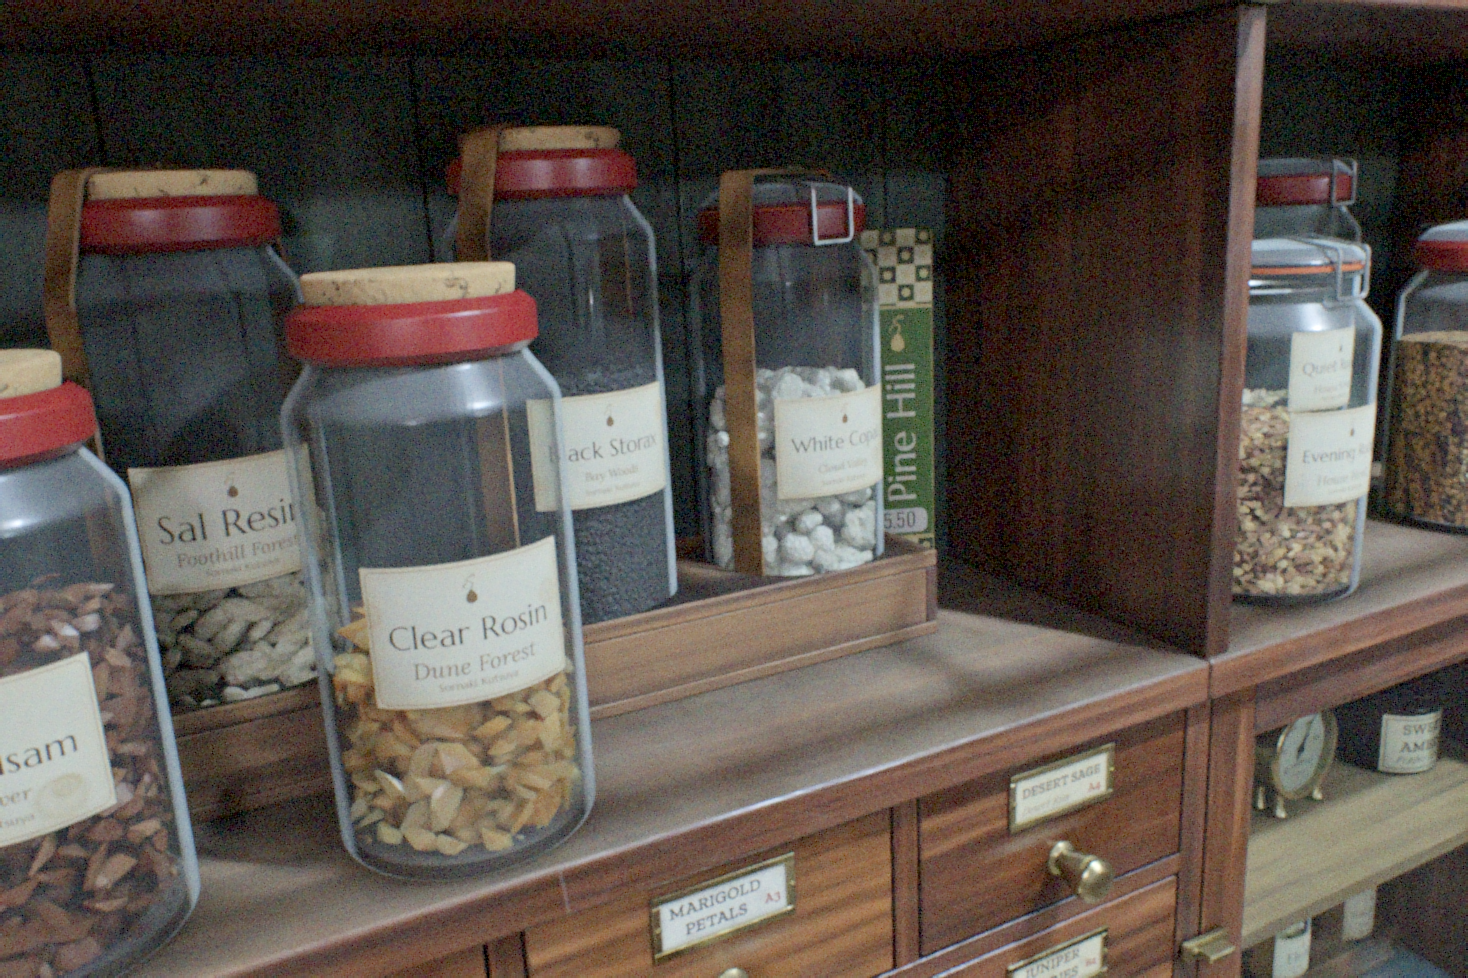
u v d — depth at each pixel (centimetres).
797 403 60.5
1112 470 65.5
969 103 71.6
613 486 56.0
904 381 70.8
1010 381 72.2
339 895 43.9
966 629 67.5
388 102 58.3
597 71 63.0
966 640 65.8
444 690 42.1
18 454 35.6
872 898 54.9
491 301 41.5
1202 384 58.9
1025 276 69.5
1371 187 95.0
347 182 58.1
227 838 48.4
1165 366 60.9
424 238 60.4
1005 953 60.1
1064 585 70.6
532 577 43.2
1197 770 64.7
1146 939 65.4
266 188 56.4
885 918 55.6
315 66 56.4
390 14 45.8
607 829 47.6
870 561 64.4
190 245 46.4
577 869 45.4
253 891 44.4
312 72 56.4
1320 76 89.7
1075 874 58.0
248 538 48.8
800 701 58.9
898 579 65.0
